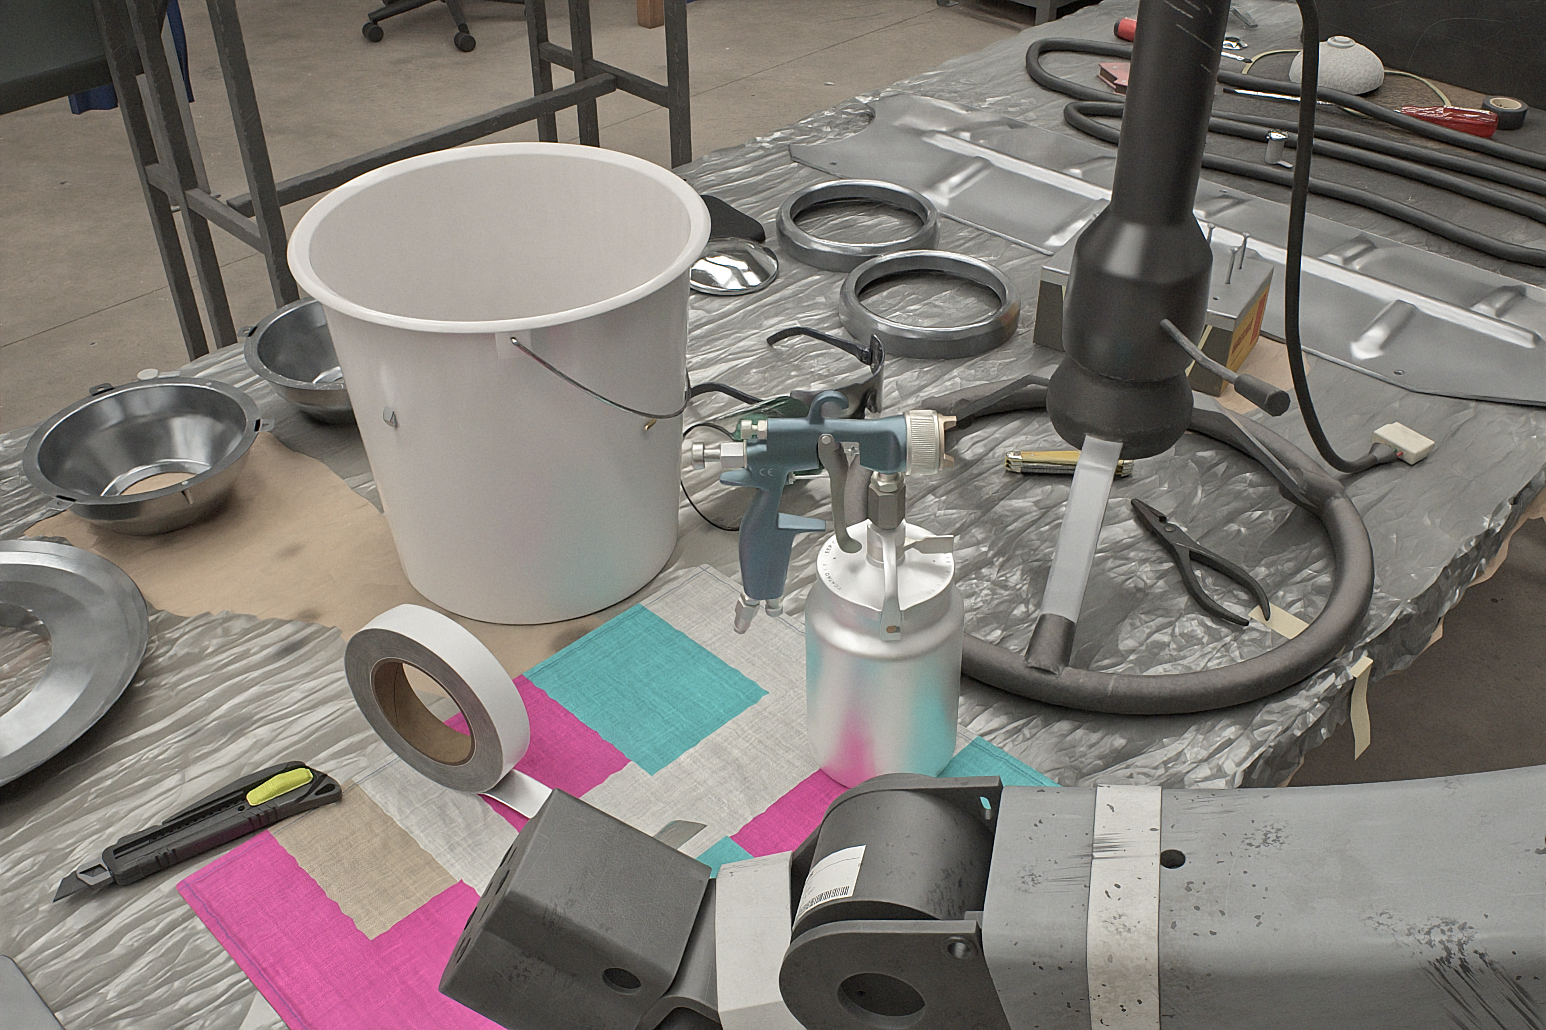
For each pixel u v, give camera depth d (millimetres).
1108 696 961
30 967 817
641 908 431
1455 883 342
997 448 1230
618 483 996
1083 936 361
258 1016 793
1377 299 1405
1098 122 1755
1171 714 977
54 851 884
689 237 966
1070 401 1028
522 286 1134
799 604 1068
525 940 424
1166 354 980
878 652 844
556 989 429
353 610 1064
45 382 2835
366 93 4048
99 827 899
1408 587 1083
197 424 1212
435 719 931
